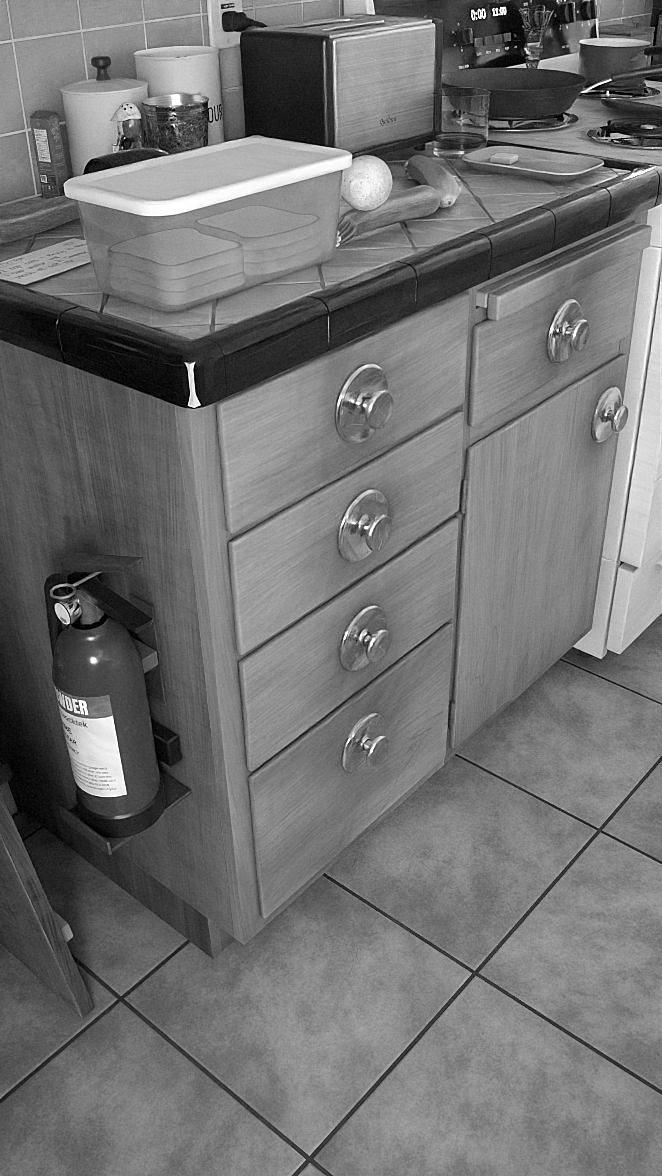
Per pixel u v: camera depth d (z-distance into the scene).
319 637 1.261
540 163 1.510
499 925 1.531
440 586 1.444
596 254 1.410
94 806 1.222
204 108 1.355
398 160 1.571
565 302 1.425
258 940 1.519
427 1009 1.418
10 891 1.292
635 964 1.467
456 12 1.871
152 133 1.363
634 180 1.431
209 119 1.467
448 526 1.403
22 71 1.358
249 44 1.457
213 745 1.221
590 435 1.642
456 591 1.507
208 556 1.073
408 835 1.681
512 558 1.584
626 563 1.888
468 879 1.603
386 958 1.489
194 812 1.328
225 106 1.636
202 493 1.033
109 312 1.037
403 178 1.477
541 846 1.654
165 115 1.337
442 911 1.555
